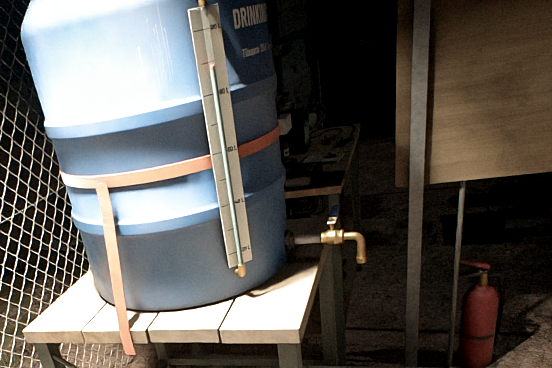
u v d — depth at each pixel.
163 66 0.949
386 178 4.100
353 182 2.585
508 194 3.326
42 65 1.028
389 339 2.219
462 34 1.388
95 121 1.011
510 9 1.332
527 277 2.425
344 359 2.060
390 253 2.933
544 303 2.218
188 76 0.965
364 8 6.950
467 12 1.361
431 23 1.396
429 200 3.511
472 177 1.561
